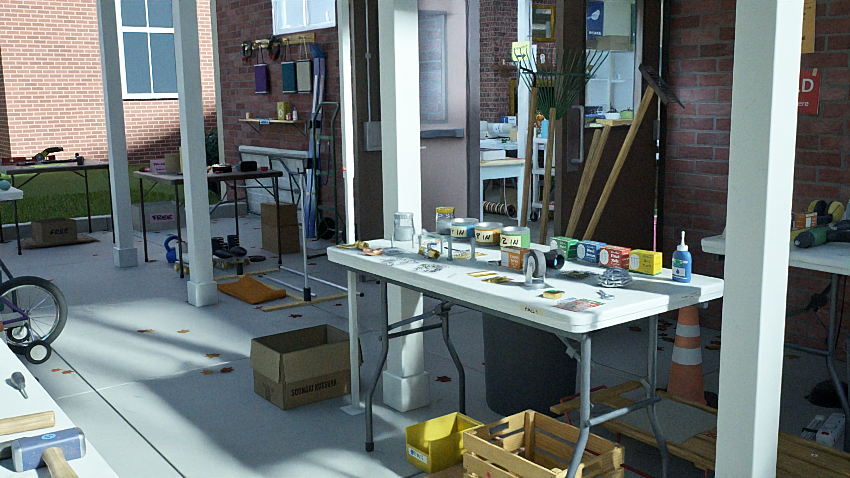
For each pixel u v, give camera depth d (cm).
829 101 381.4
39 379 383.5
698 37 432.5
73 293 552.1
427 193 581.4
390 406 343.4
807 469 248.5
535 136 870.6
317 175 748.1
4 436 132.8
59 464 115.7
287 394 340.4
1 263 497.3
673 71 447.1
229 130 923.9
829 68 379.7
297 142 799.1
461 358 404.0
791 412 330.3
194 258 508.4
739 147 202.6
